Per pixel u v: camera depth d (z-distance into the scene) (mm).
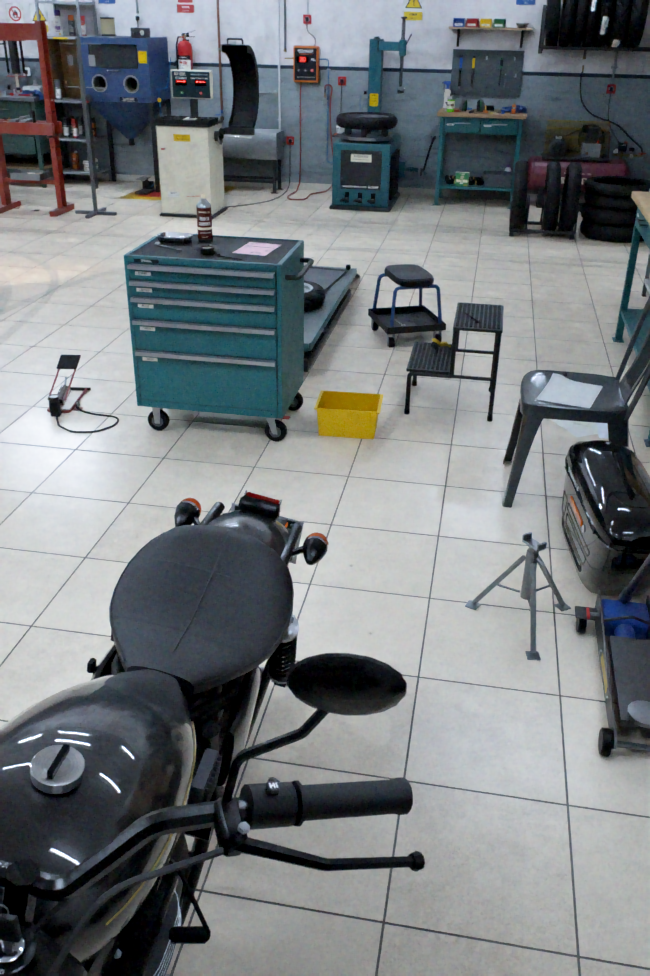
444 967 1822
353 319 5662
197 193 8257
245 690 1654
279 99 9369
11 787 1000
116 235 7653
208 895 1962
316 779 2263
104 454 3893
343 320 5640
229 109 9526
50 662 2651
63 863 936
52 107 8078
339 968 1817
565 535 3274
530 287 6396
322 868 816
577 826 2145
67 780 1002
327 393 4221
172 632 1600
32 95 9243
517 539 3316
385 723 2446
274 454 3919
